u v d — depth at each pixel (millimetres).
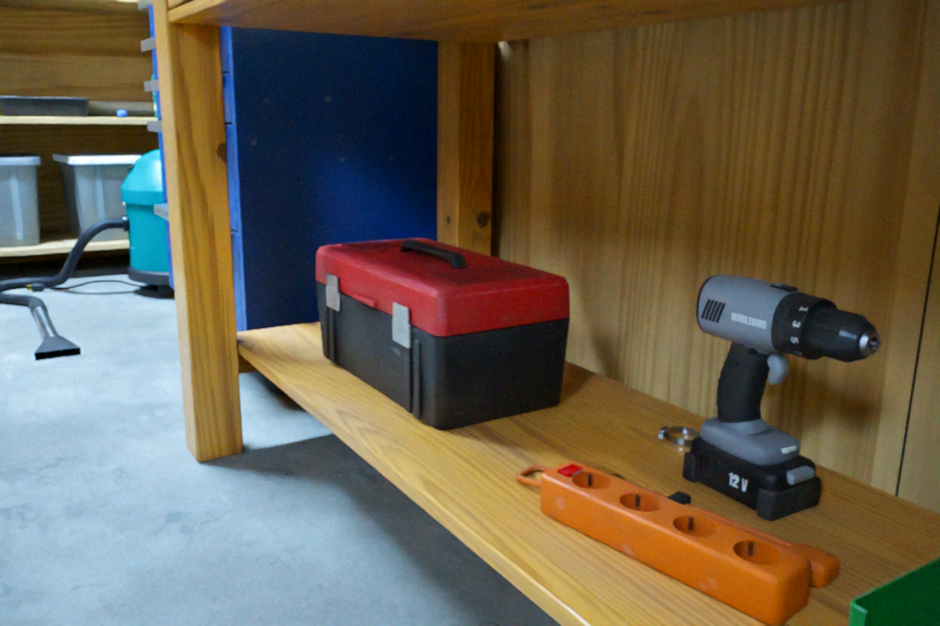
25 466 1363
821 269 1041
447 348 982
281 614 974
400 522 1197
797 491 807
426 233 1780
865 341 718
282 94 1549
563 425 1039
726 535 688
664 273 1277
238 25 1246
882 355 985
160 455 1415
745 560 685
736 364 835
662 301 1287
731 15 1029
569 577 698
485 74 1523
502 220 1641
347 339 1215
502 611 987
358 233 1694
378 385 1144
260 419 1587
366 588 1030
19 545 1118
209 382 1367
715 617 645
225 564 1079
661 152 1252
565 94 1429
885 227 963
